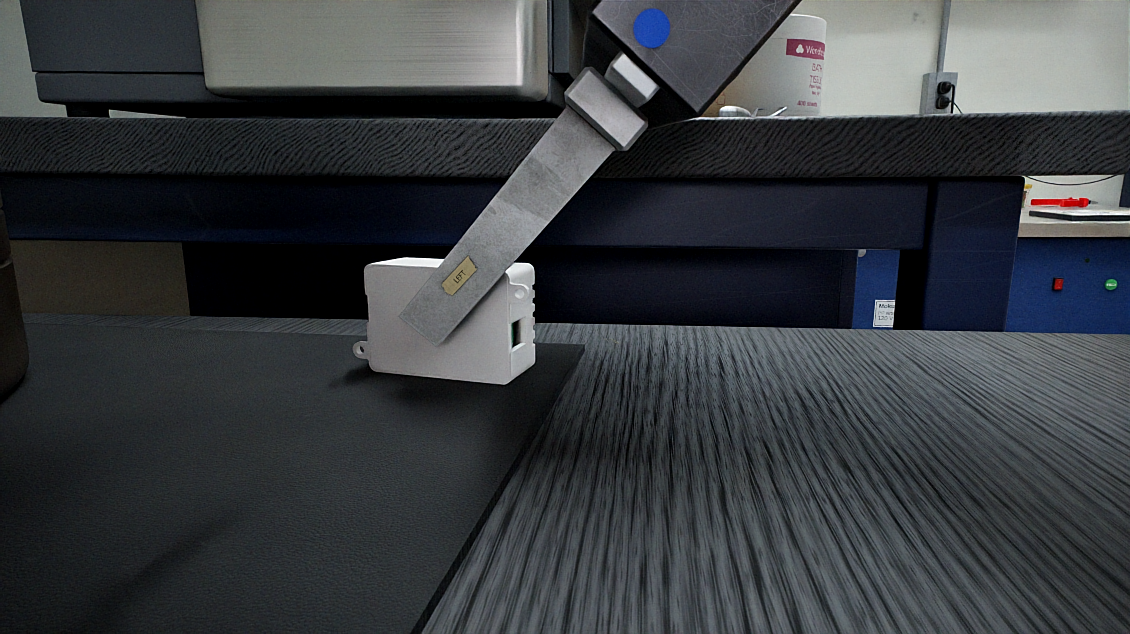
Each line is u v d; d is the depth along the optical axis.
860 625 0.125
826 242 0.403
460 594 0.134
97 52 0.447
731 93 0.655
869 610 0.130
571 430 0.215
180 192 0.432
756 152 0.363
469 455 0.188
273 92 0.384
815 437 0.209
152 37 0.442
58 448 0.194
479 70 0.370
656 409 0.233
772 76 0.640
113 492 0.168
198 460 0.186
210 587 0.131
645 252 0.666
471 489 0.168
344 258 0.694
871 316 1.591
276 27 0.375
